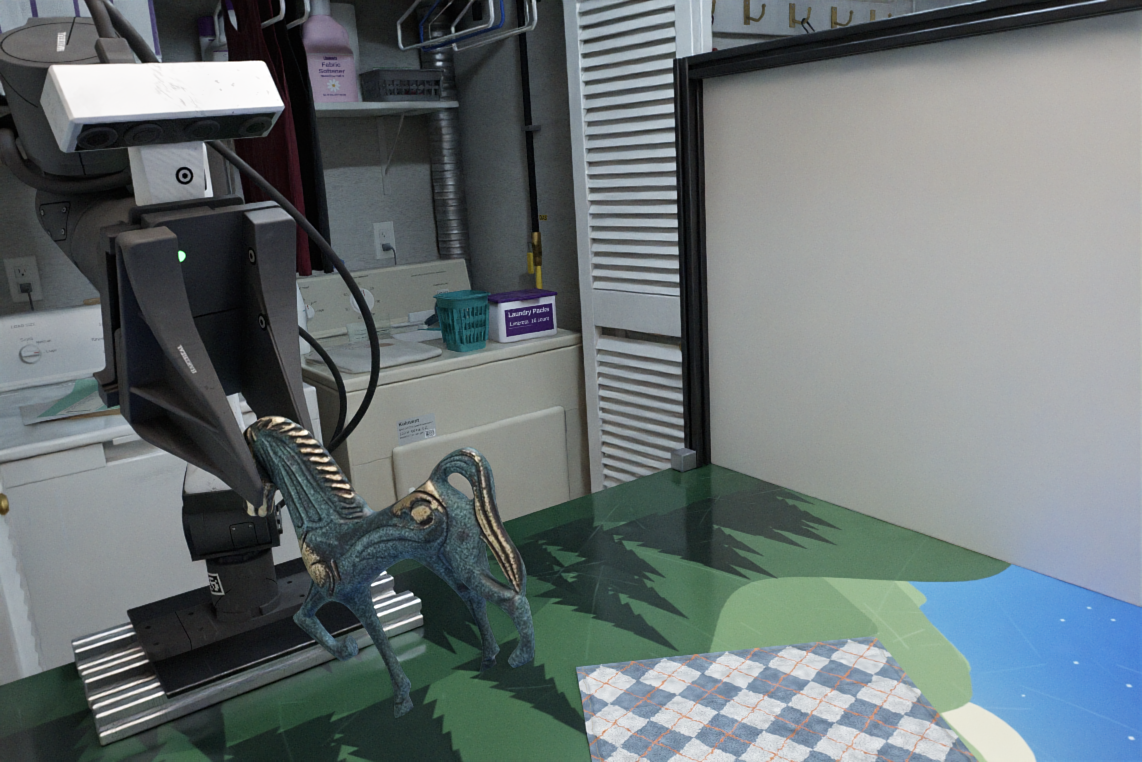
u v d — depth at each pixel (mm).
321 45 2343
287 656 839
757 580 976
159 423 409
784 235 1153
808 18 2293
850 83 1030
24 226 2234
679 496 1229
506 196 2702
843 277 1089
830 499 1173
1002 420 955
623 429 2177
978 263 944
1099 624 848
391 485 2073
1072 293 871
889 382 1063
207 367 376
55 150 402
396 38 2733
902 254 1016
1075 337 876
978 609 888
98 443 1687
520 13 2404
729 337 1270
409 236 2865
